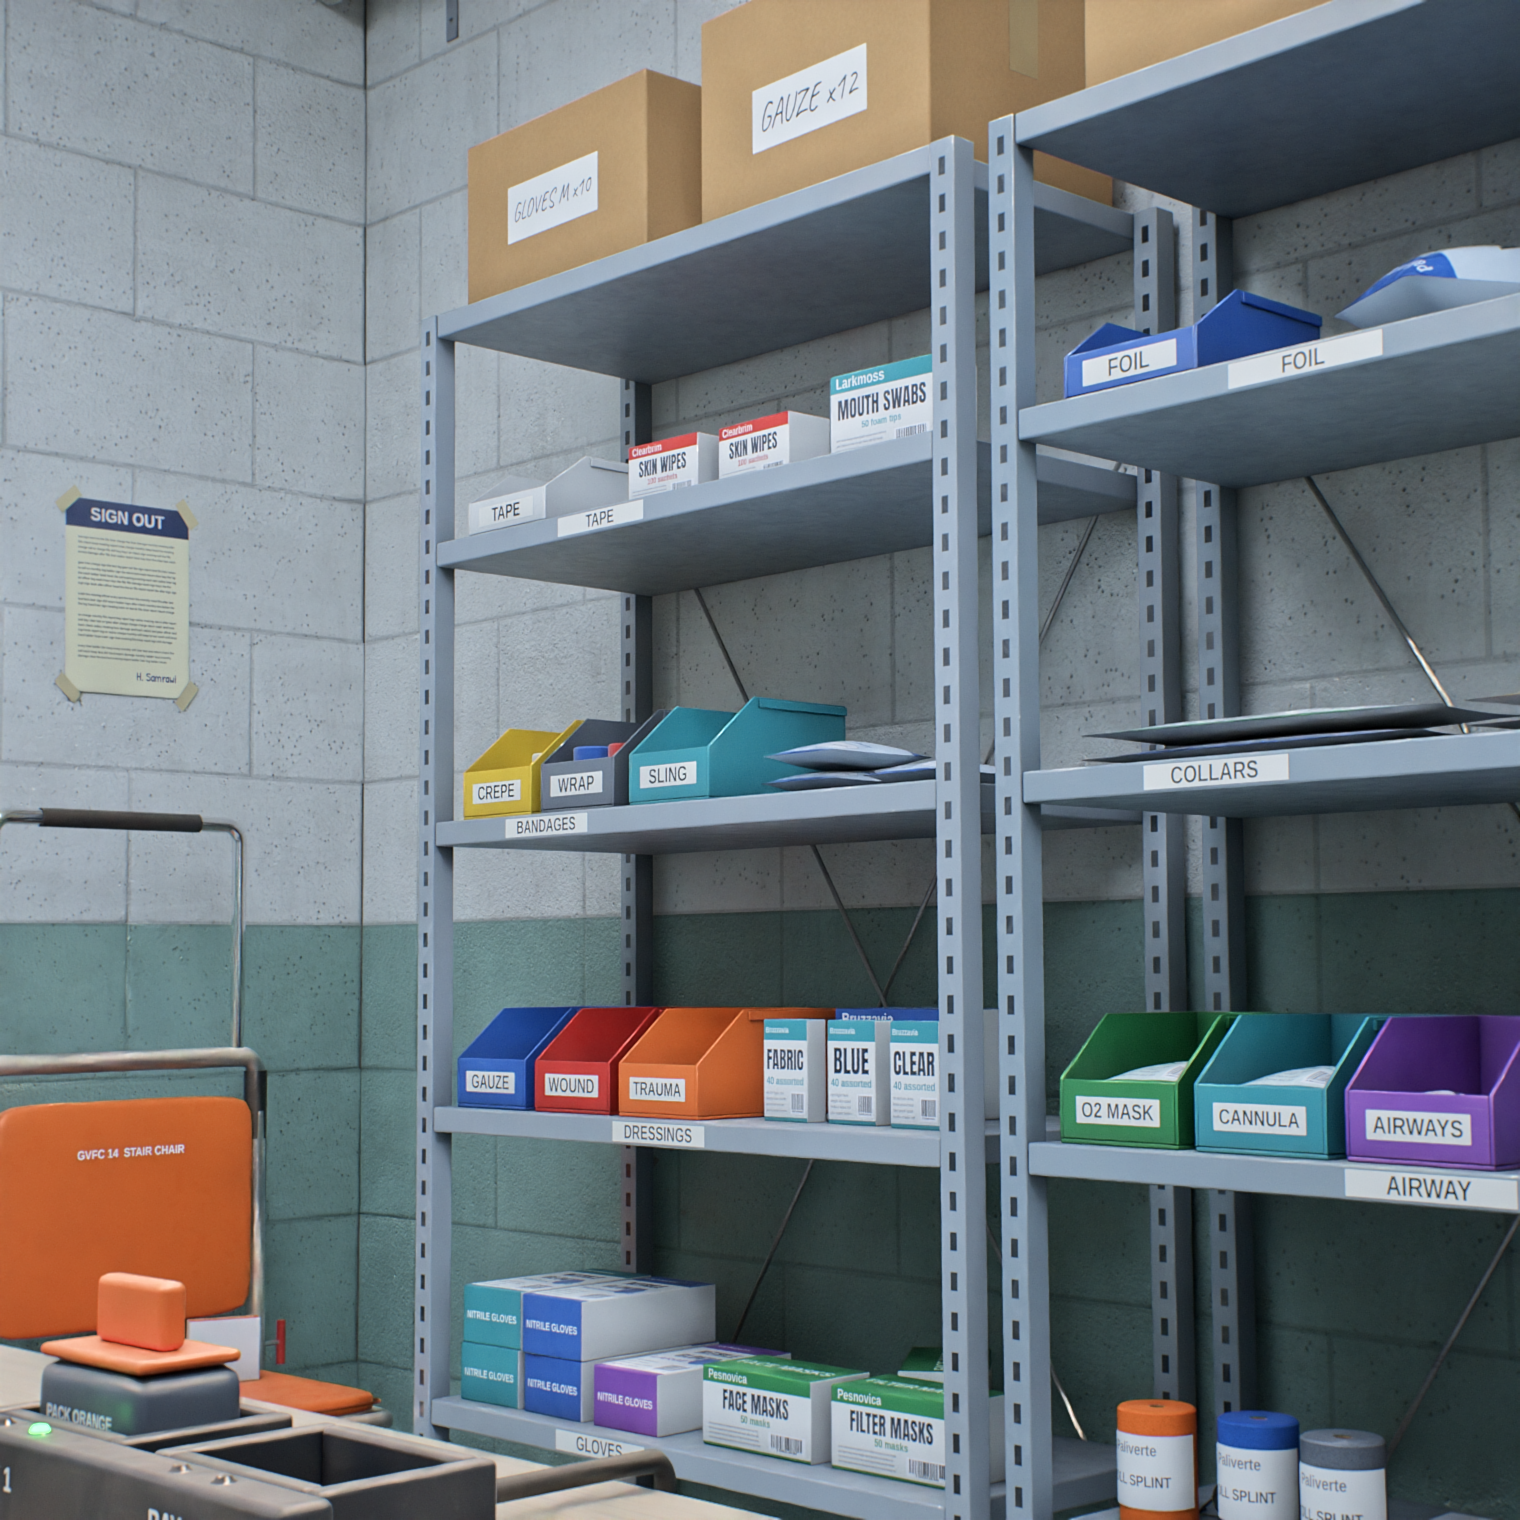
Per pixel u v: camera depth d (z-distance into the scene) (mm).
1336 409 2411
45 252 3781
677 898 3523
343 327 4159
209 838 3920
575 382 3755
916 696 3192
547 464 3797
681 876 3519
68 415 3791
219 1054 3694
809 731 3018
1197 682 2859
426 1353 3223
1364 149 2592
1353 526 2713
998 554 2545
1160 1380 2791
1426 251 2663
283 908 4008
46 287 3779
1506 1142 2135
